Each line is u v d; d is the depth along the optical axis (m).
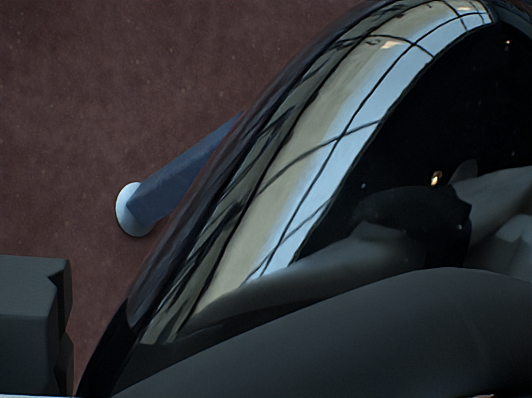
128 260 1.356
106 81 1.368
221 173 0.135
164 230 0.142
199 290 0.134
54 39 1.352
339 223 0.126
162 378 0.077
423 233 0.126
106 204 1.354
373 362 0.090
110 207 1.355
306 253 0.128
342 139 0.126
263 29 1.441
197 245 0.135
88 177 1.350
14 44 1.336
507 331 0.105
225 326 0.132
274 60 1.442
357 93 0.127
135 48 1.384
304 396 0.083
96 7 1.373
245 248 0.131
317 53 0.132
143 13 1.392
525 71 0.126
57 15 1.356
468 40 0.126
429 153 0.124
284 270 0.129
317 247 0.127
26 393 0.143
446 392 0.100
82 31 1.365
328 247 0.127
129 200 1.312
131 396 0.074
